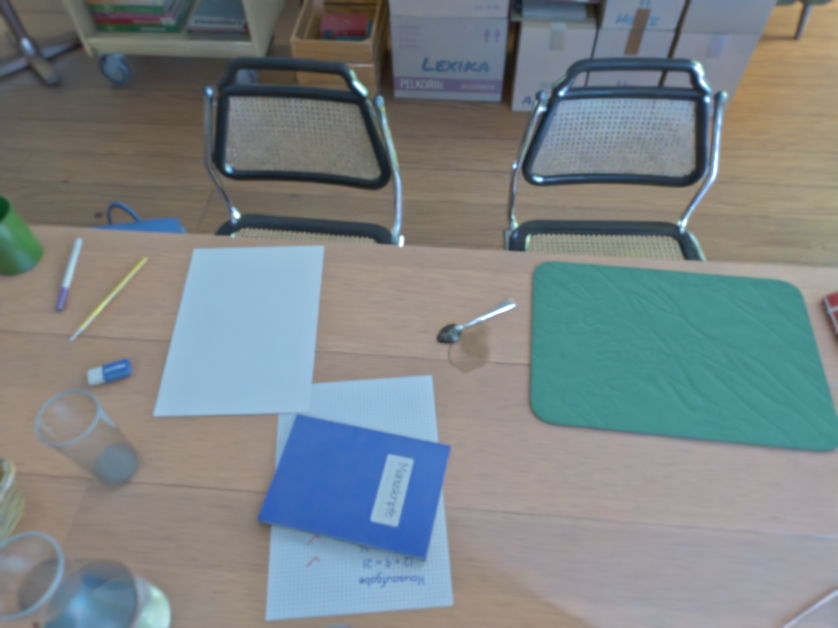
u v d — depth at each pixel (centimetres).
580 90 122.7
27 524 77.4
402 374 88.5
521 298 95.7
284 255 101.3
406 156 225.7
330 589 72.4
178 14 237.0
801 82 246.1
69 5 220.9
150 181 220.6
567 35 213.3
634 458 80.9
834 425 82.5
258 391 87.2
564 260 99.8
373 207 211.5
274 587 72.7
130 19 232.7
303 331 92.8
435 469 79.3
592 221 144.6
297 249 102.0
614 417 83.7
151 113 242.3
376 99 122.3
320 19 255.1
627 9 205.5
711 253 197.4
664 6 203.8
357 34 242.5
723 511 76.8
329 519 75.9
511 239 141.8
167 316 95.0
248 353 90.8
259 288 97.6
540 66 223.4
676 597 71.3
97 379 87.7
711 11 202.6
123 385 88.3
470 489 78.9
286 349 91.1
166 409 85.9
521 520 76.6
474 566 73.6
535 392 86.1
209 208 212.6
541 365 88.5
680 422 83.2
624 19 208.3
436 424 84.1
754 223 204.3
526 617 70.4
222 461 81.6
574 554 74.2
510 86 247.9
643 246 140.8
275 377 88.4
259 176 139.3
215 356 90.6
